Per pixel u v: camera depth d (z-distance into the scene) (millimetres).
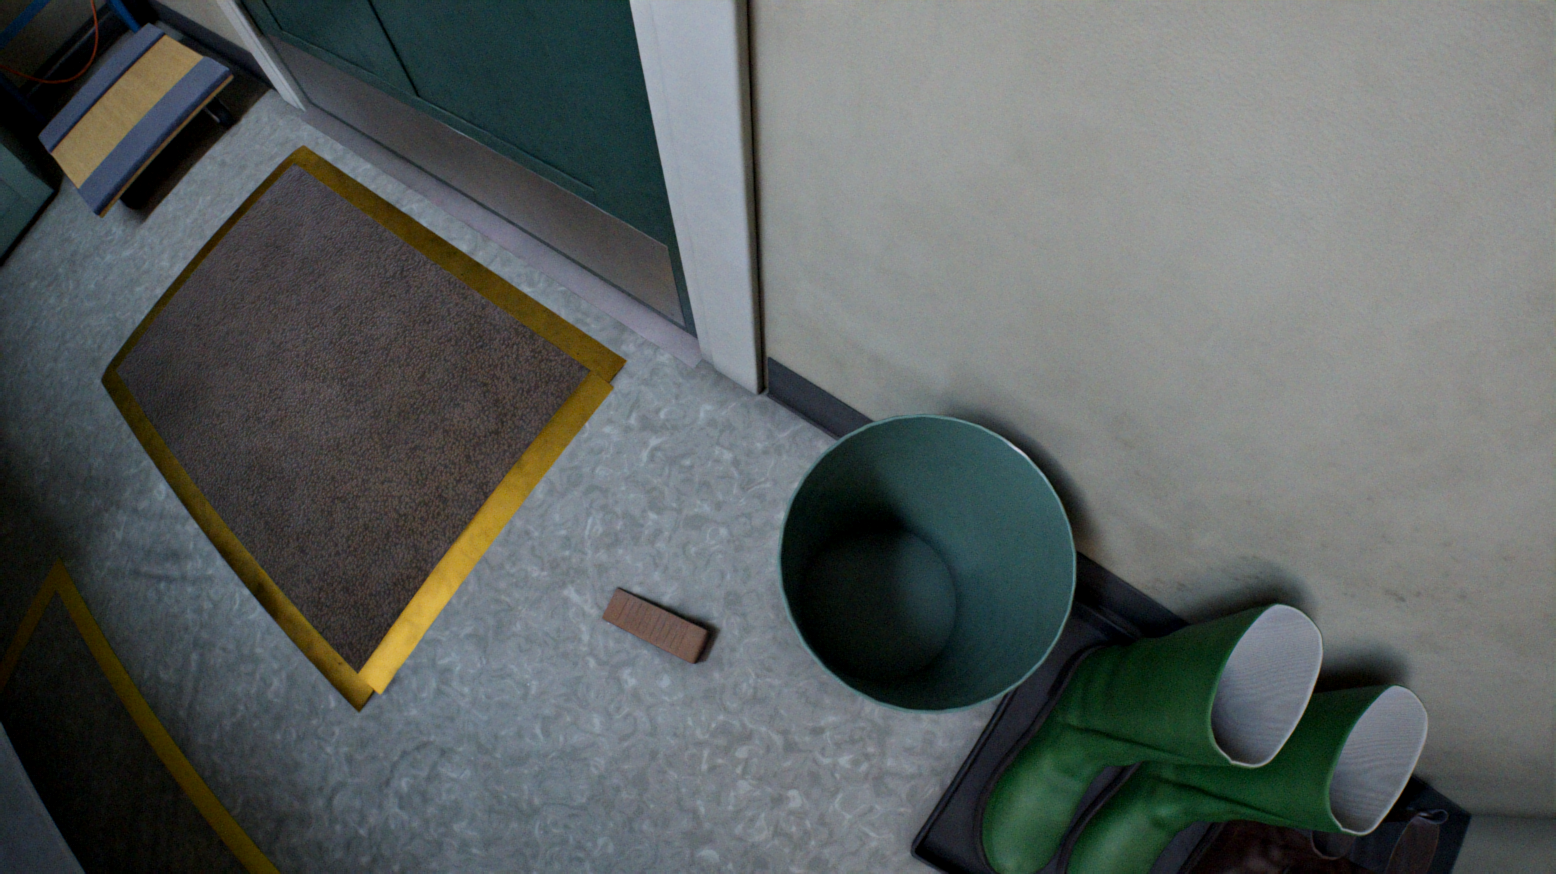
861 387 739
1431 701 490
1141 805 651
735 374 889
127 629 775
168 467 863
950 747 756
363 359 924
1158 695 515
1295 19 206
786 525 554
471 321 944
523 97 651
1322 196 258
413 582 814
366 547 828
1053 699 739
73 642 761
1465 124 184
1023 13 286
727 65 416
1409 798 673
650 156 605
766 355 822
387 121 936
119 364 926
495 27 565
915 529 823
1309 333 322
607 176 686
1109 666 659
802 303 664
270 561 817
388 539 832
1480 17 151
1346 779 465
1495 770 488
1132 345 429
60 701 725
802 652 797
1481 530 319
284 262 989
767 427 895
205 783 707
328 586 808
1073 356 479
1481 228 208
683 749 756
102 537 823
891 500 761
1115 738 583
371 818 711
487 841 710
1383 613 453
